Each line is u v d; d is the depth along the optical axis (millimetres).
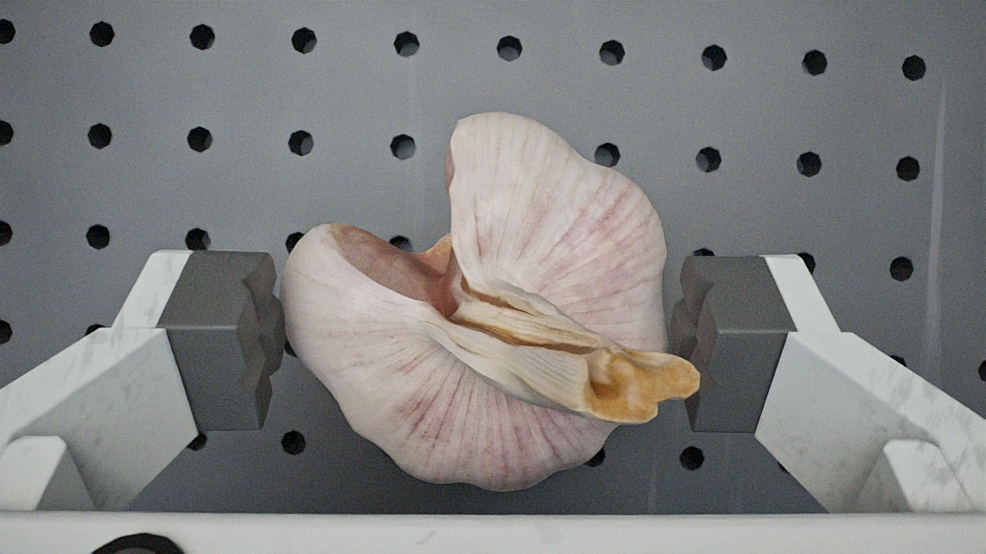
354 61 194
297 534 59
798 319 93
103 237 205
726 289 97
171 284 96
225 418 99
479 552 58
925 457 75
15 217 196
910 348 199
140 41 194
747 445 200
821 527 61
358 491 201
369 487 200
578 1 193
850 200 196
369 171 196
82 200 196
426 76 194
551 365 79
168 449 96
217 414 99
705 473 201
